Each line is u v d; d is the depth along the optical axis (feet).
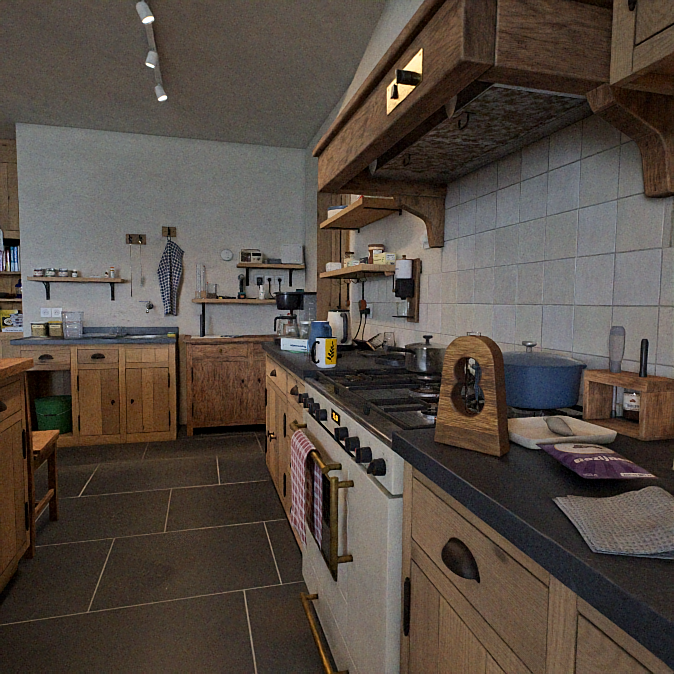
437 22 3.155
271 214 15.458
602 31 3.113
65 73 10.504
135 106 12.262
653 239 3.617
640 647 1.545
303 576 6.260
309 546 5.886
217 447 12.868
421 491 3.081
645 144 3.425
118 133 14.140
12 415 6.428
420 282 7.464
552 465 2.631
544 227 4.759
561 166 4.538
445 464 2.632
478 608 2.455
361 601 3.963
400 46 3.620
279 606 6.189
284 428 8.031
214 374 13.990
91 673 5.052
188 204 14.784
